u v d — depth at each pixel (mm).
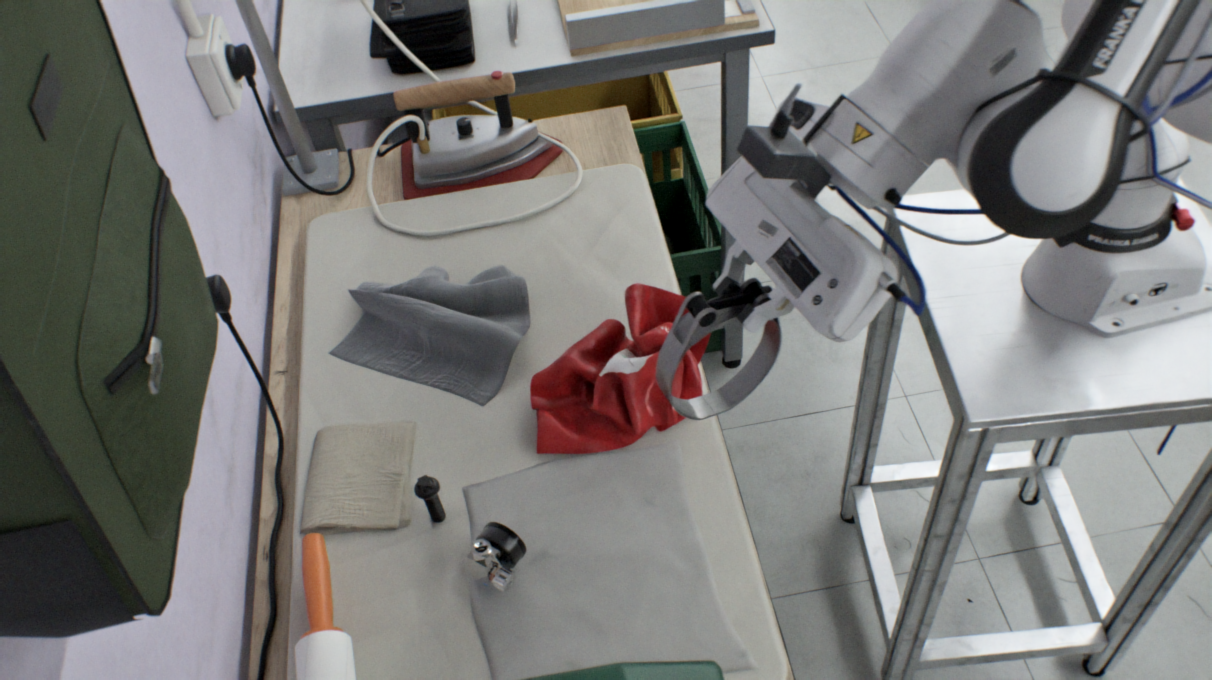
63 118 537
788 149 770
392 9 1551
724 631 995
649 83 2766
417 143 1478
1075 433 1197
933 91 772
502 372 1215
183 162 1162
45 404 492
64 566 564
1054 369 1199
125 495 593
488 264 1352
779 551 1971
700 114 2868
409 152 1546
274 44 1717
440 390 1220
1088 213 715
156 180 638
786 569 1945
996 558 1926
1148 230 1143
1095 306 1211
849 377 2230
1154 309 1233
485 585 1047
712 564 1043
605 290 1305
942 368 1252
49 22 534
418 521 1104
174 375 595
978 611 1861
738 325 2168
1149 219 1136
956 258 1326
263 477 1188
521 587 1042
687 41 1604
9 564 548
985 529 1967
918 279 836
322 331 1297
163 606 651
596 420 1168
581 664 984
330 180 1511
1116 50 686
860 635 1849
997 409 1169
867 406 1709
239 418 1194
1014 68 781
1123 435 2079
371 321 1299
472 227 1394
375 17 1381
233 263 1278
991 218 739
